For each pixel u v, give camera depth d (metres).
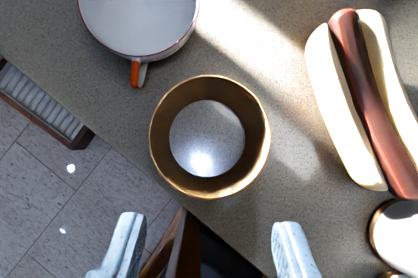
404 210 0.243
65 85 0.274
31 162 1.199
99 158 1.197
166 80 0.274
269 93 0.273
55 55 0.275
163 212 1.193
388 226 0.244
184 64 0.274
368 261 0.270
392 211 0.250
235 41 0.273
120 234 0.126
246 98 0.225
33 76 0.275
